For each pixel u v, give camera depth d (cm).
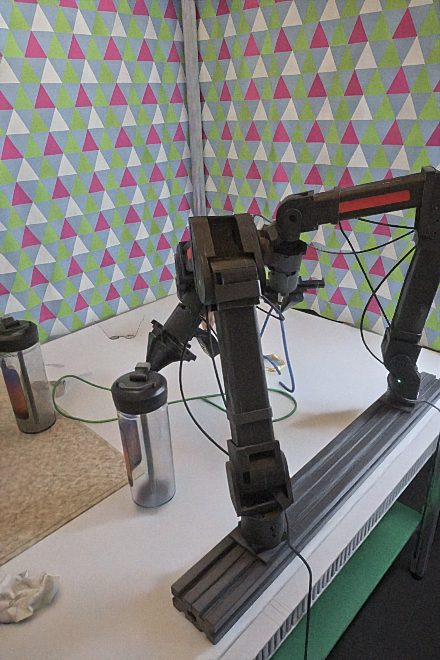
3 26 108.0
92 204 136.8
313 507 73.0
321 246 139.4
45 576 65.5
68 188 130.6
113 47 127.9
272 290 95.8
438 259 81.4
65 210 131.8
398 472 85.2
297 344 130.3
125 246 150.0
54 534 75.2
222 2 134.5
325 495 75.1
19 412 95.0
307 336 134.4
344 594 121.3
